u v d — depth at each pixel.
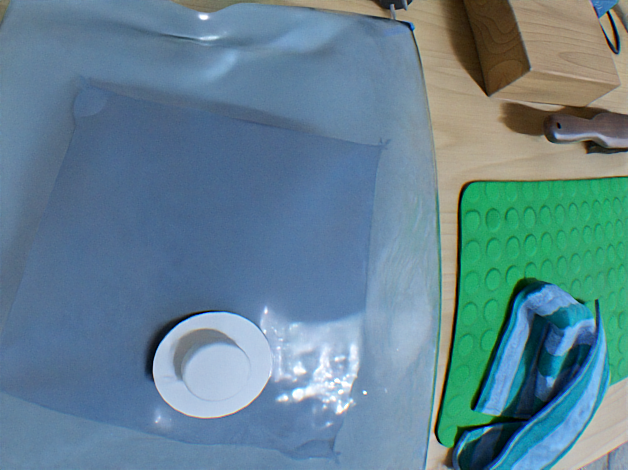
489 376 0.142
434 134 0.284
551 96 0.278
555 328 0.138
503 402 0.122
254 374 0.128
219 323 0.144
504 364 0.145
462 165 0.265
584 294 0.161
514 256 0.205
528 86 0.271
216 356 0.128
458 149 0.274
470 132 0.283
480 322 0.177
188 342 0.138
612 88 0.241
